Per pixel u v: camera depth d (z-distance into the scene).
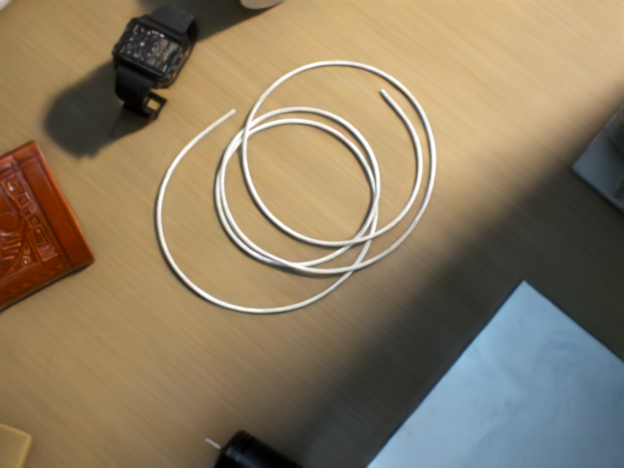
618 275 0.993
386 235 1.002
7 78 1.035
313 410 0.973
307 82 1.031
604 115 1.023
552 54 1.035
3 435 0.952
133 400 0.976
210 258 1.000
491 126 1.021
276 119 1.025
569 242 1.000
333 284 0.994
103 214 1.009
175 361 0.982
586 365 0.914
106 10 1.047
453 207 1.007
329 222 1.005
